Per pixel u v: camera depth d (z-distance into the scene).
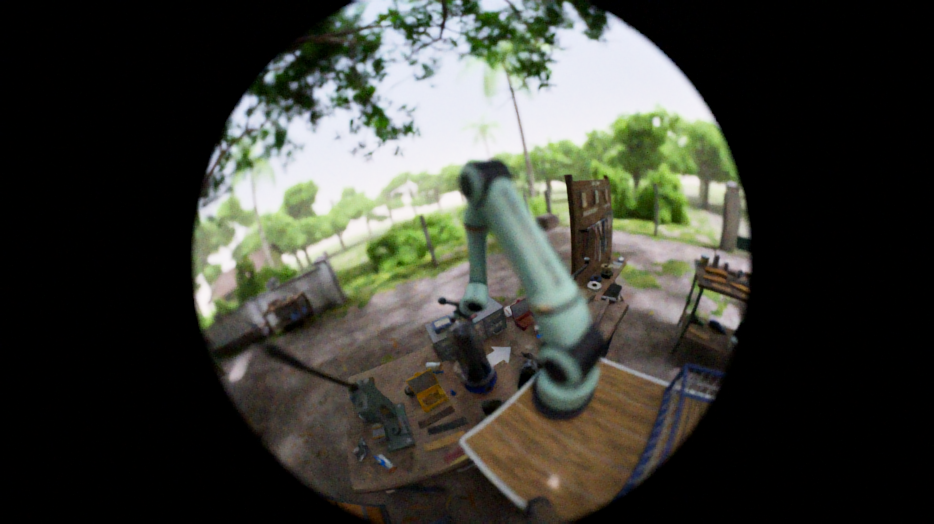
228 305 2.241
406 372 0.694
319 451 0.520
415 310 2.751
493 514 0.267
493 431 0.301
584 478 0.117
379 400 0.418
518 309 0.885
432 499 0.383
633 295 1.688
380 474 0.229
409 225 6.642
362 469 0.229
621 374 0.317
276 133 2.562
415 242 5.662
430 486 0.406
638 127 3.960
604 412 0.246
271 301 2.398
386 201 29.876
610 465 0.115
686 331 0.691
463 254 5.106
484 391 0.519
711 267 0.542
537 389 0.340
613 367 0.351
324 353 1.876
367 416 0.317
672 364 0.679
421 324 2.359
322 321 2.832
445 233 7.281
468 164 0.318
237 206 6.258
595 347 0.245
